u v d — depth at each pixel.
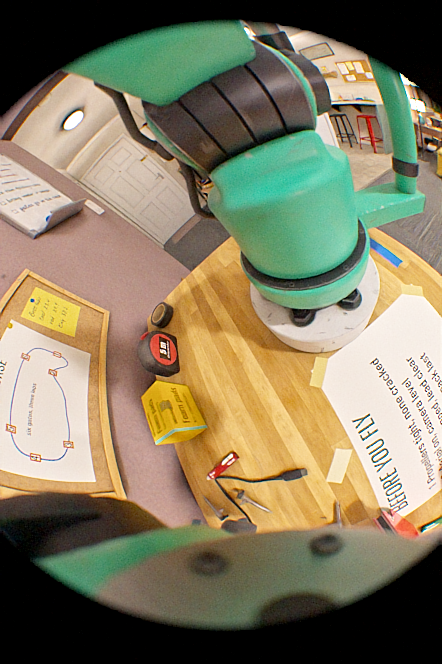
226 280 0.293
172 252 2.564
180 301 0.347
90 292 0.303
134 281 0.501
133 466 0.160
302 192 0.051
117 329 0.318
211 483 0.169
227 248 0.329
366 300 0.118
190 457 0.202
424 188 0.558
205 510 0.151
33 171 0.193
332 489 0.099
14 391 0.082
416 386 0.093
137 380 0.281
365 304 0.118
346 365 0.148
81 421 0.142
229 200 0.066
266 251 0.089
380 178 0.926
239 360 0.223
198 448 0.202
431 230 0.557
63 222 0.311
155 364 0.238
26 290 0.149
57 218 0.256
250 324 0.234
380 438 0.098
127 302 0.405
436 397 0.072
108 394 0.212
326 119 0.498
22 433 0.066
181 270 1.102
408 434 0.080
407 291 0.125
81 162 1.188
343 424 0.127
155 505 0.131
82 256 0.334
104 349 0.246
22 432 0.066
